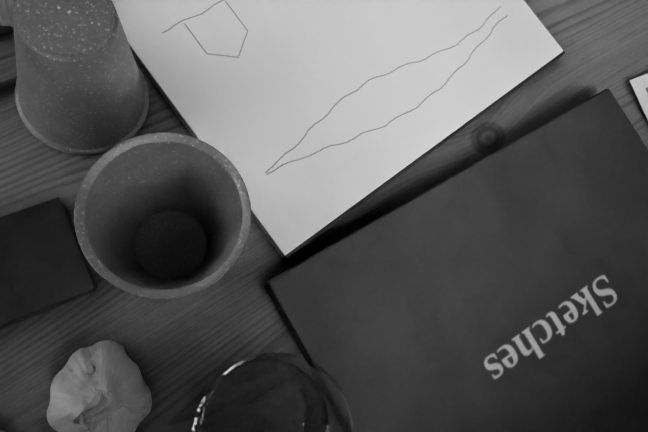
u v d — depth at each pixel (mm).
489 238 409
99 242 285
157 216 372
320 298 371
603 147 451
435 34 448
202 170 309
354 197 401
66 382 307
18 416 335
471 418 376
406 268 390
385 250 389
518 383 389
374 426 361
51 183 368
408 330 380
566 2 502
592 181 441
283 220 386
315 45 421
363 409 361
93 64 294
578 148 445
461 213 409
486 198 416
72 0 287
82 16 287
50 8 283
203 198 341
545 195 428
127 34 390
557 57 470
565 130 446
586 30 500
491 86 449
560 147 441
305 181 396
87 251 265
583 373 402
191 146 290
